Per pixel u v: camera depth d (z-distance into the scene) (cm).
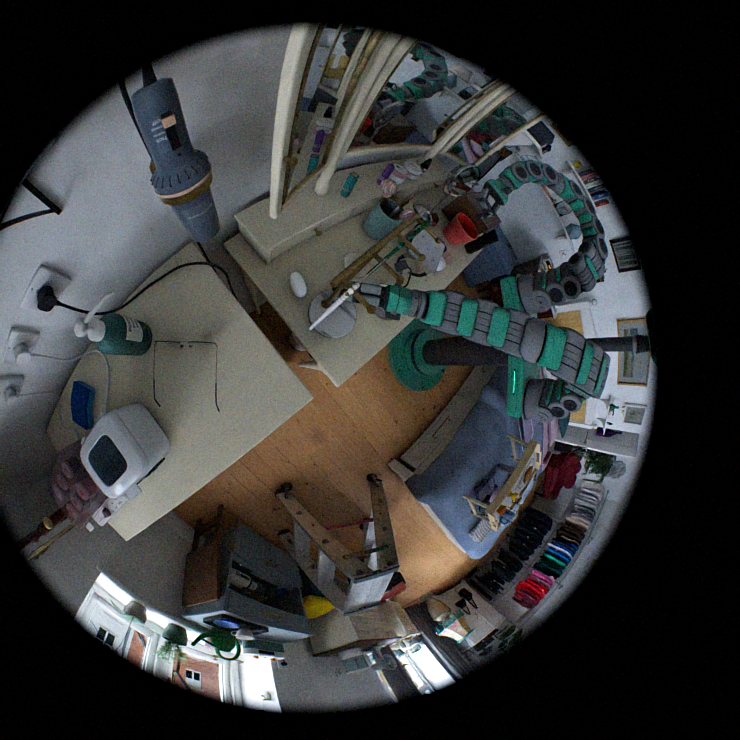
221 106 10.4
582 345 15.1
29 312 10.2
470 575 184.6
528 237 88.2
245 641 37.3
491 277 121.9
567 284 28.3
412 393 138.4
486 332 31.4
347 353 48.8
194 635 30.9
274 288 45.3
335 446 128.4
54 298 13.3
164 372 33.8
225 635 34.9
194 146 15.3
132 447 23.3
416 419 139.8
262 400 37.5
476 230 48.5
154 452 26.9
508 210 88.4
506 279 54.1
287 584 86.1
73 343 25.7
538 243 82.2
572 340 16.7
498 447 90.0
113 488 21.8
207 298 35.2
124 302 31.4
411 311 37.2
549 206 48.6
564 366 18.7
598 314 49.5
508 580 109.7
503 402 94.4
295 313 46.3
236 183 29.1
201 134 13.8
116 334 22.3
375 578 54.4
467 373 150.0
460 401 132.6
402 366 131.0
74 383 26.4
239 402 36.7
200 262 33.6
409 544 146.3
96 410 30.1
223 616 38.4
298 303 46.4
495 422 93.3
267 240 36.5
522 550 137.2
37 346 15.1
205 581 56.2
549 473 170.7
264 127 18.4
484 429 94.4
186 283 34.2
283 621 51.6
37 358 16.1
